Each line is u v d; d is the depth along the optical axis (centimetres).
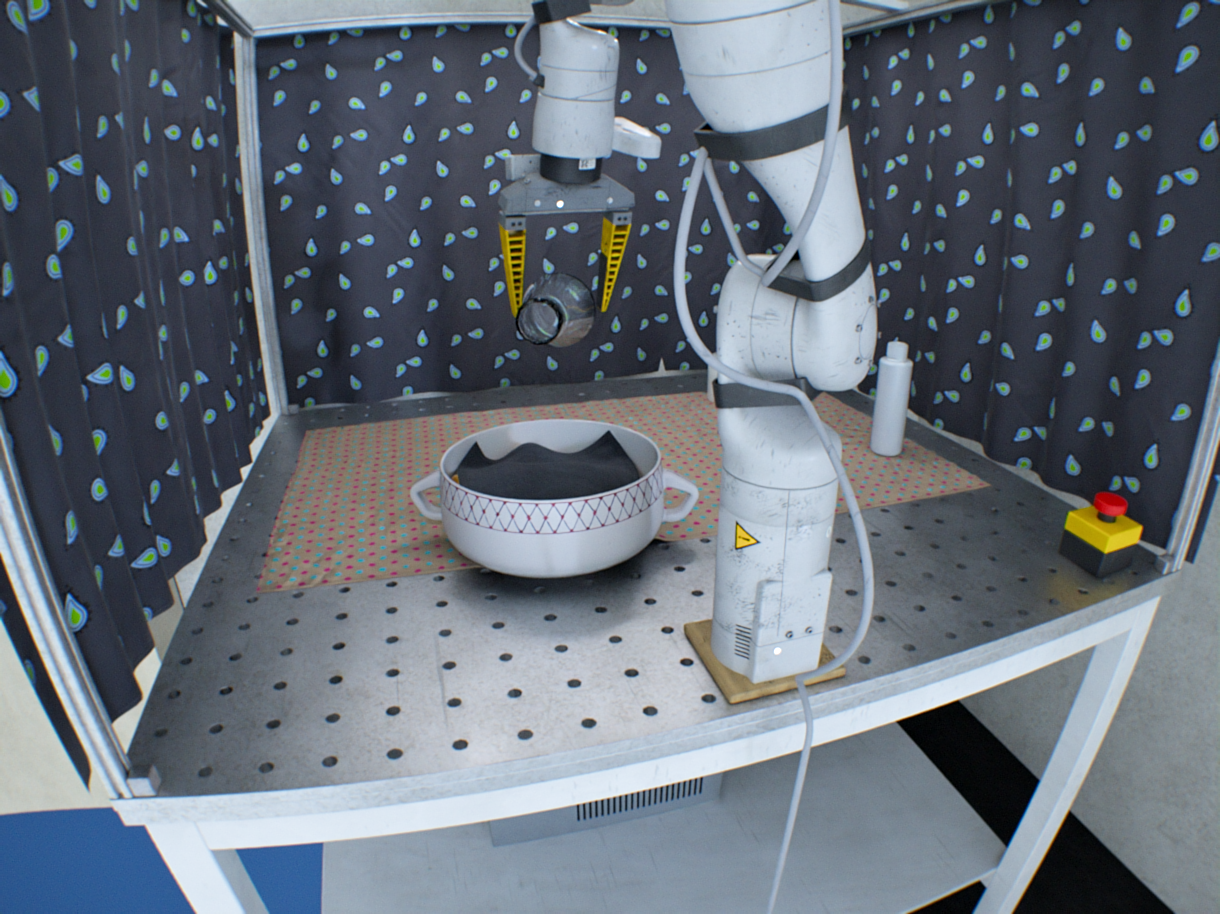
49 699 40.4
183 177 79.6
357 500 91.6
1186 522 65.6
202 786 44.6
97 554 52.3
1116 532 66.9
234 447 95.5
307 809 46.5
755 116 35.7
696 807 112.3
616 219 68.7
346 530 83.6
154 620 121.7
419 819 50.6
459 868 100.3
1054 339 89.4
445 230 126.4
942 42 97.1
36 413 42.4
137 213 65.3
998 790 134.7
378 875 97.9
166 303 75.7
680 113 131.1
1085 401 84.6
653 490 73.2
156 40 66.2
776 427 50.8
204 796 43.8
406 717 53.5
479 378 138.0
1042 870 112.6
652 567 75.3
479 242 129.3
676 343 149.0
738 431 50.6
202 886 48.1
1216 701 93.0
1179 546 66.7
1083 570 70.1
